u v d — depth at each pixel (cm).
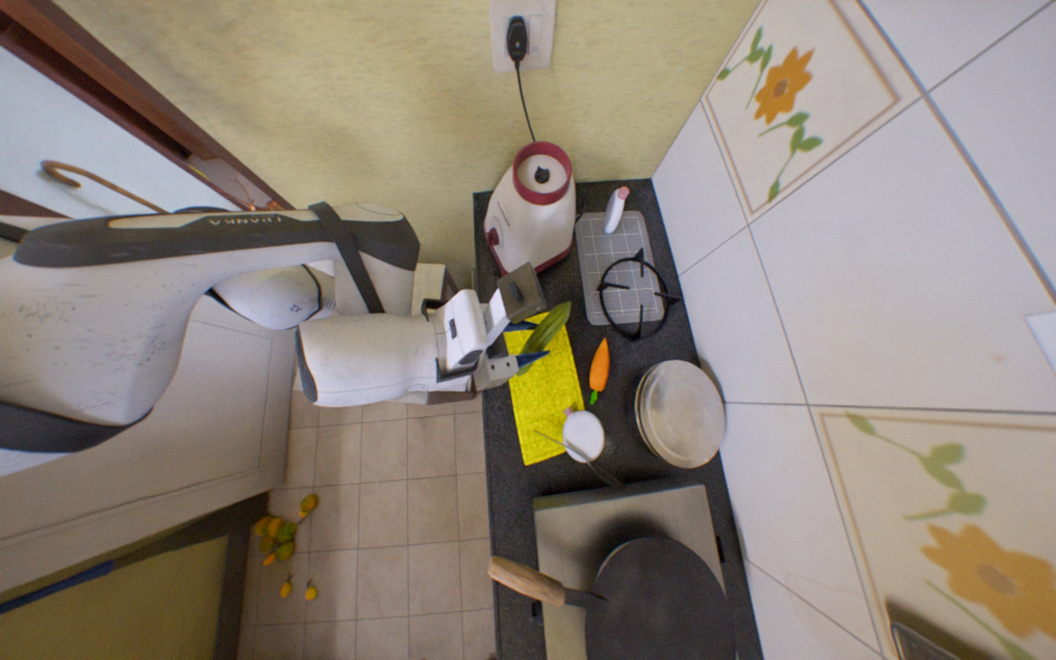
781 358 36.9
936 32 20.2
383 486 123.4
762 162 37.1
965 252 19.9
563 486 49.6
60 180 69.8
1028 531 17.7
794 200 33.2
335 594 112.1
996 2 17.3
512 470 50.5
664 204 62.7
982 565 19.9
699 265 52.7
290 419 131.4
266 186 55.5
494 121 49.0
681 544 35.9
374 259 23.6
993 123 18.0
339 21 32.7
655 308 58.0
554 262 58.7
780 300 36.4
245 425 107.7
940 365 21.8
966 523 20.7
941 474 22.0
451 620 109.6
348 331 20.5
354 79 39.2
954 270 20.6
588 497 44.0
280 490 122.9
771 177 36.0
